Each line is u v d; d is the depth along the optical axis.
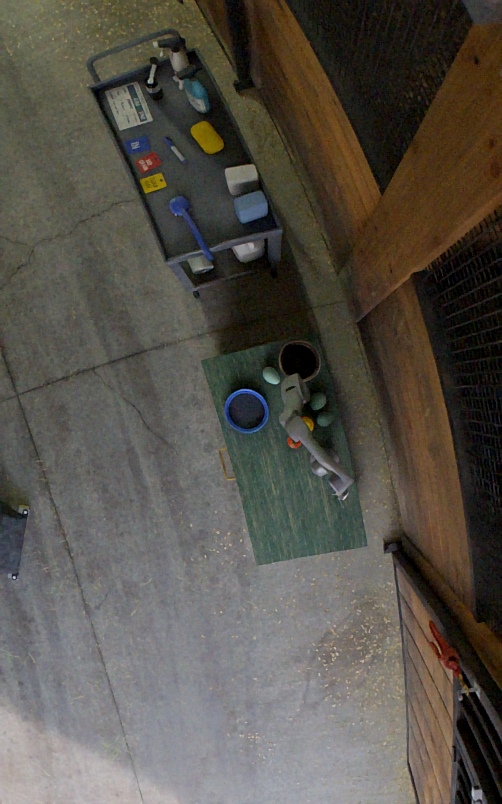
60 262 2.554
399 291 1.333
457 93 0.460
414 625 2.251
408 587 2.250
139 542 3.098
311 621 2.882
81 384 2.830
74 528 3.212
